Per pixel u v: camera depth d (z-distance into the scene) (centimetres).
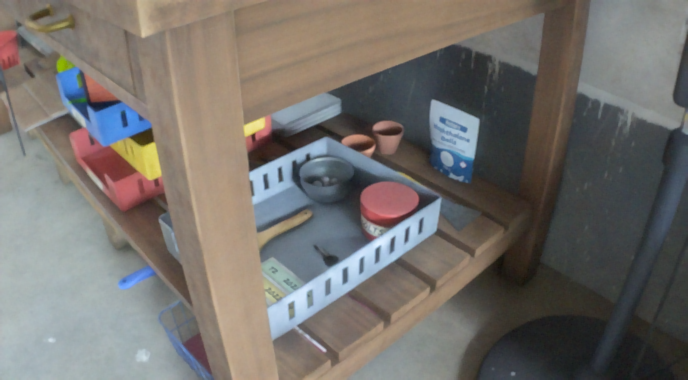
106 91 102.0
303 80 51.7
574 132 104.0
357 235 97.0
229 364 58.5
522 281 115.8
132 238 97.1
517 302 113.3
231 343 57.0
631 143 95.1
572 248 115.2
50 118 137.7
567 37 86.0
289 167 107.2
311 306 81.0
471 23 66.6
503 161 120.7
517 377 93.4
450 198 108.6
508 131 116.4
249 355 60.0
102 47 53.3
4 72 172.0
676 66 56.3
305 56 50.6
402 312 84.4
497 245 99.7
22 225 135.5
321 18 50.0
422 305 88.0
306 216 100.1
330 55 52.7
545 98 94.4
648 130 91.3
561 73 89.8
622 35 87.9
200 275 52.5
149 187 105.4
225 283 52.8
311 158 110.4
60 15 62.1
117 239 126.8
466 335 106.6
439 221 100.5
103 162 118.0
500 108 115.5
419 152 119.9
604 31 90.3
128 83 50.9
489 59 112.4
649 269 71.1
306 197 106.3
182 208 48.7
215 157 46.0
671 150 61.3
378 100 142.6
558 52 88.5
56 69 164.9
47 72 163.4
